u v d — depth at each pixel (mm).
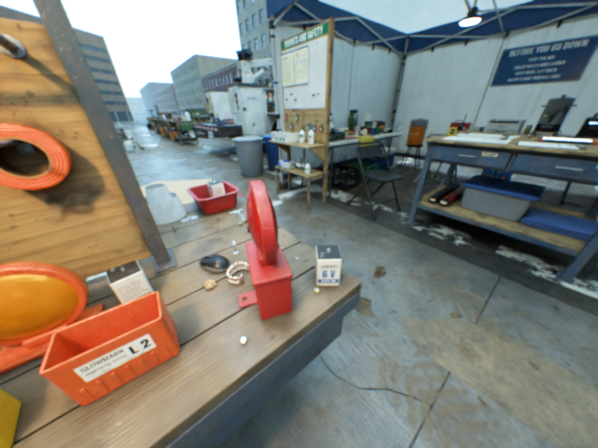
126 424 336
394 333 1145
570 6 2530
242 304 534
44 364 311
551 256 1701
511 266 1604
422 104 4046
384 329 1167
